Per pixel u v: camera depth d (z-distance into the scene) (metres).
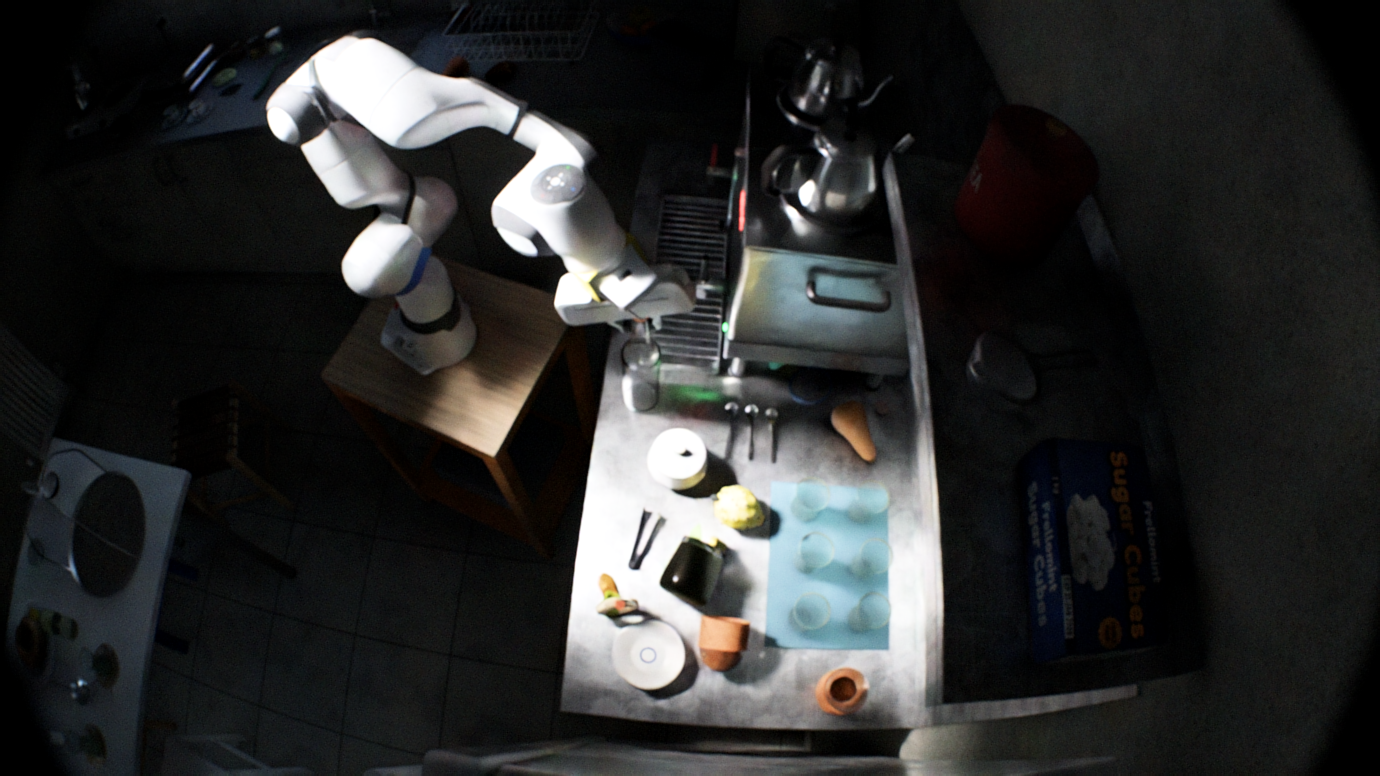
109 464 1.208
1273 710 0.288
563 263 2.233
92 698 0.927
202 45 1.799
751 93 1.105
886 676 1.035
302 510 1.953
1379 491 0.228
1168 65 0.452
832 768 0.724
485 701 1.733
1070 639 0.380
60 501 1.138
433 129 0.763
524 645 1.823
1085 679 0.416
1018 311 0.574
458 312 1.254
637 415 1.240
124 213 1.909
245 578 1.820
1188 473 0.458
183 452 1.602
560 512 1.879
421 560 1.916
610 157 1.791
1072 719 0.567
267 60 1.765
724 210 1.469
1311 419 0.306
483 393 1.297
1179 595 0.429
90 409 2.044
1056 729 0.593
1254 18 0.307
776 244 0.930
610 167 1.826
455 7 1.763
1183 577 0.428
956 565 0.458
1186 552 0.430
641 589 1.090
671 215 1.450
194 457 1.597
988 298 0.578
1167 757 0.396
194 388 2.133
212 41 1.794
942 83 1.102
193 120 1.602
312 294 2.363
